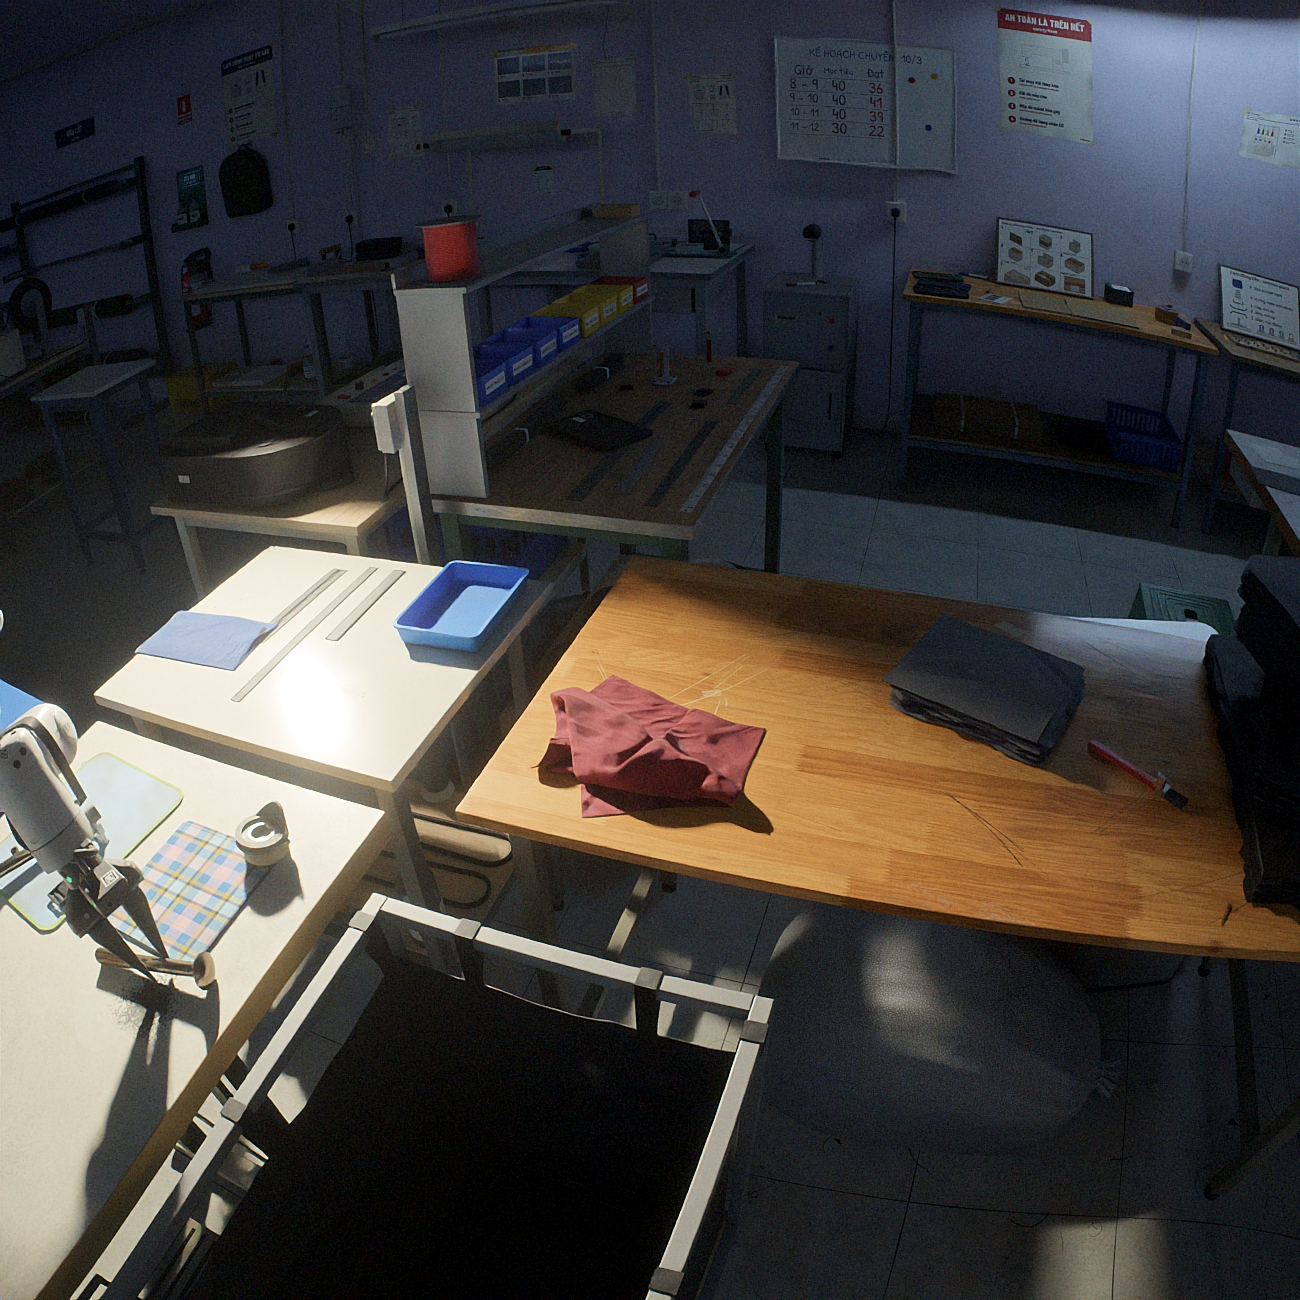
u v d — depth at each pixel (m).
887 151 3.362
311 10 3.636
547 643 2.696
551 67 3.574
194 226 4.497
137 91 4.146
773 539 2.574
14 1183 0.579
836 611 1.357
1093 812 0.970
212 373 4.872
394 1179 0.996
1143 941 0.806
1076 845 0.930
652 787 1.028
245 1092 0.725
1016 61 2.919
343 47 3.737
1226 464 3.106
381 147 4.035
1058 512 3.353
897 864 0.932
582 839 0.986
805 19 3.121
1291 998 1.433
